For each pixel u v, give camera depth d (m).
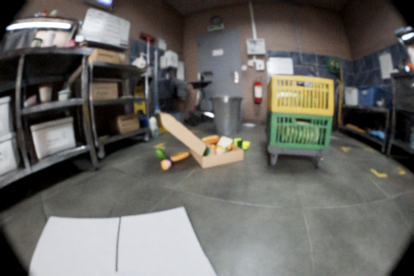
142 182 0.690
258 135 1.703
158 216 0.441
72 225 0.281
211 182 0.704
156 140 1.603
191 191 0.627
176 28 2.506
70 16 0.560
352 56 1.518
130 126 1.397
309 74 2.083
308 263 0.205
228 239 0.355
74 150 0.604
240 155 0.965
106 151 1.195
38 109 0.344
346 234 0.232
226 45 2.532
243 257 0.283
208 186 0.667
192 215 0.469
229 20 2.343
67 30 0.622
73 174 0.669
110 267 0.197
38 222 0.183
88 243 0.244
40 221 0.197
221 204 0.530
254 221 0.421
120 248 0.273
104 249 0.249
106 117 1.422
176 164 0.933
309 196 0.495
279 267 0.226
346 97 1.502
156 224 0.402
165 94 2.275
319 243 0.255
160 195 0.587
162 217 0.439
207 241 0.351
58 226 0.237
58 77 0.730
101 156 0.971
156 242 0.327
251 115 2.716
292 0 1.631
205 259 0.281
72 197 0.446
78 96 1.023
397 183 0.250
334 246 0.216
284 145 0.767
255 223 0.410
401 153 0.499
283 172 0.748
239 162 0.938
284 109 0.721
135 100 1.289
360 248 0.144
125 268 0.212
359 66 1.377
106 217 0.395
